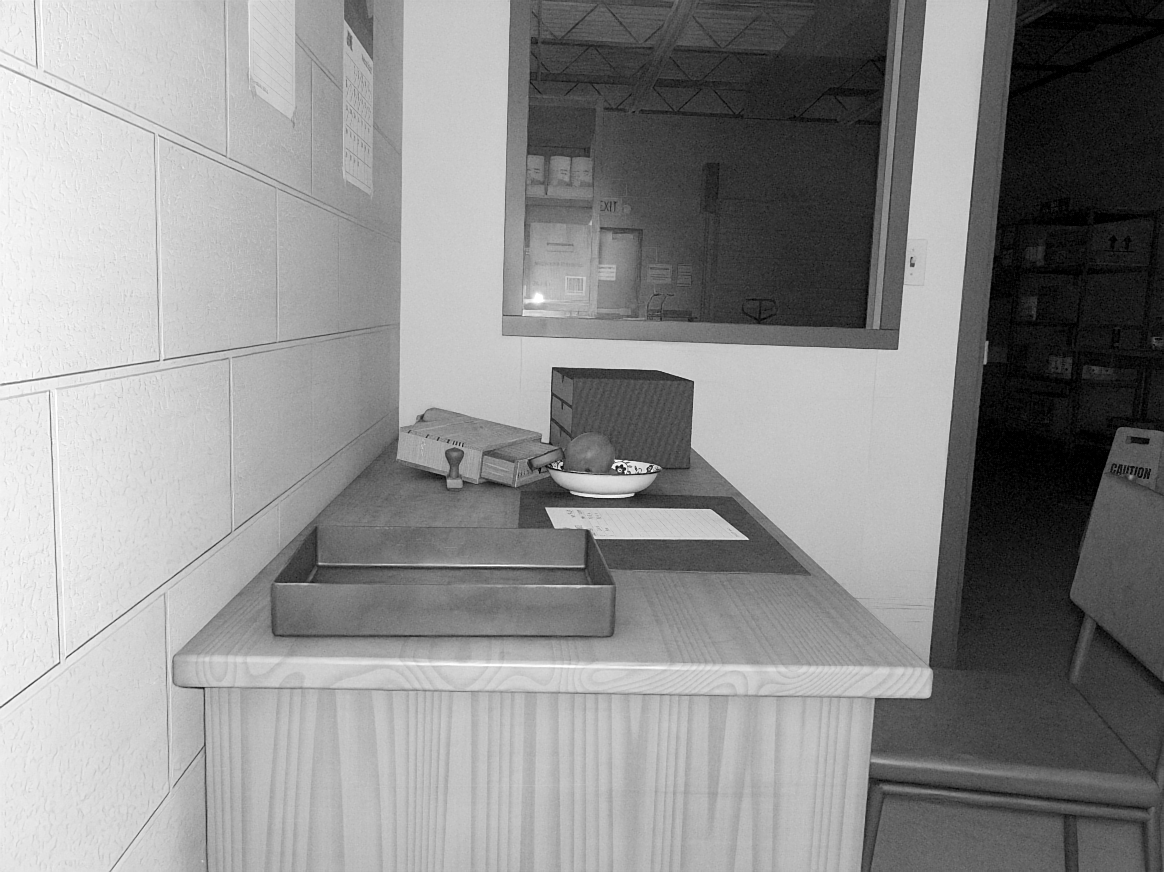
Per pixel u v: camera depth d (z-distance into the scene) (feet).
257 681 3.040
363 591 3.212
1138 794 4.409
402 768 3.208
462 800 3.234
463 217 7.983
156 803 2.983
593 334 8.131
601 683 3.098
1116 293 28.648
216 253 3.388
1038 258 29.426
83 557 2.443
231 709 3.150
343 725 3.177
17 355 2.102
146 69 2.741
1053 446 28.968
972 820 7.164
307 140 4.664
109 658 2.614
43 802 2.275
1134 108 28.048
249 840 3.216
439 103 7.849
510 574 4.005
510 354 8.158
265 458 4.093
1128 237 26.719
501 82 7.851
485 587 3.252
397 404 8.059
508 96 7.831
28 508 2.167
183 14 3.010
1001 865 6.587
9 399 2.075
